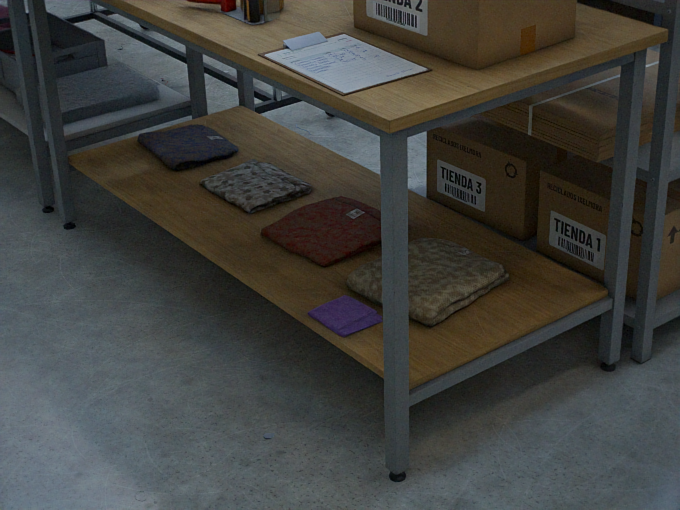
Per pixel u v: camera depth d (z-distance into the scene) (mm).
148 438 3017
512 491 2801
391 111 2411
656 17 5419
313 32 2846
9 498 2834
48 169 4062
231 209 3559
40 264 3812
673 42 2823
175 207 3582
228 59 2849
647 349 3223
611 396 3111
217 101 4965
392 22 2757
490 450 2934
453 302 2998
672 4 2790
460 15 2581
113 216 4087
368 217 3417
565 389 3143
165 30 3050
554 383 3168
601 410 3060
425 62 2648
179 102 4307
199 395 3170
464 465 2888
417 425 3030
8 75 4425
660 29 2789
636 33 2770
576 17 2883
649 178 3007
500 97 2582
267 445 2978
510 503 2765
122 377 3253
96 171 3820
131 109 4263
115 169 3828
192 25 2919
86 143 4119
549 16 2680
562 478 2835
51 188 4094
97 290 3660
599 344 3192
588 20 2861
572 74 2693
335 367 3264
